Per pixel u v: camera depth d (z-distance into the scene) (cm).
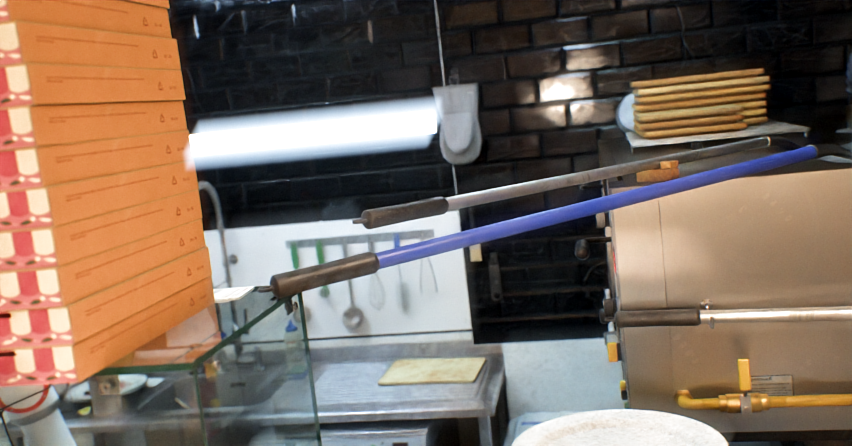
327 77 356.7
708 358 171.5
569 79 321.1
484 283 337.8
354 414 310.7
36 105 86.3
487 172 331.2
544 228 330.8
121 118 101.6
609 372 334.8
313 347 375.0
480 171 331.5
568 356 336.5
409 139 354.6
